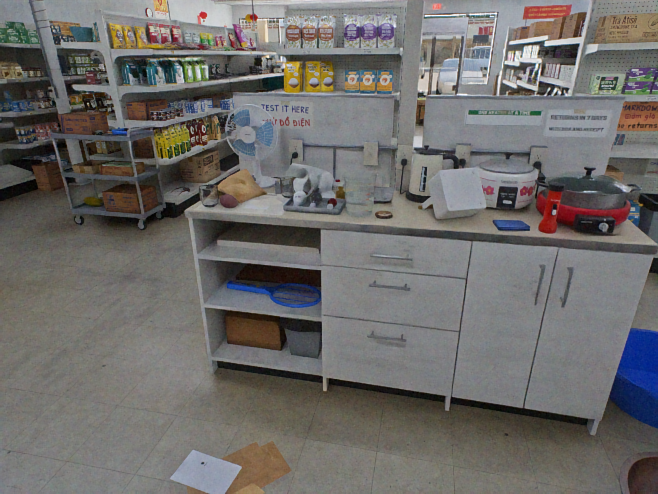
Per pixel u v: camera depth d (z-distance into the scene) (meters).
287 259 1.930
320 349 2.236
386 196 1.988
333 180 2.202
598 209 1.600
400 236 1.709
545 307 1.697
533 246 1.611
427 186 1.929
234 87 6.383
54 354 2.414
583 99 1.912
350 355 1.991
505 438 1.873
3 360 2.374
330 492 1.645
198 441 1.863
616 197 1.597
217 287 2.211
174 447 1.837
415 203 1.950
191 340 2.517
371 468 1.738
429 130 2.102
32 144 5.214
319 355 2.213
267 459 1.776
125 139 3.734
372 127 2.155
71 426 1.949
